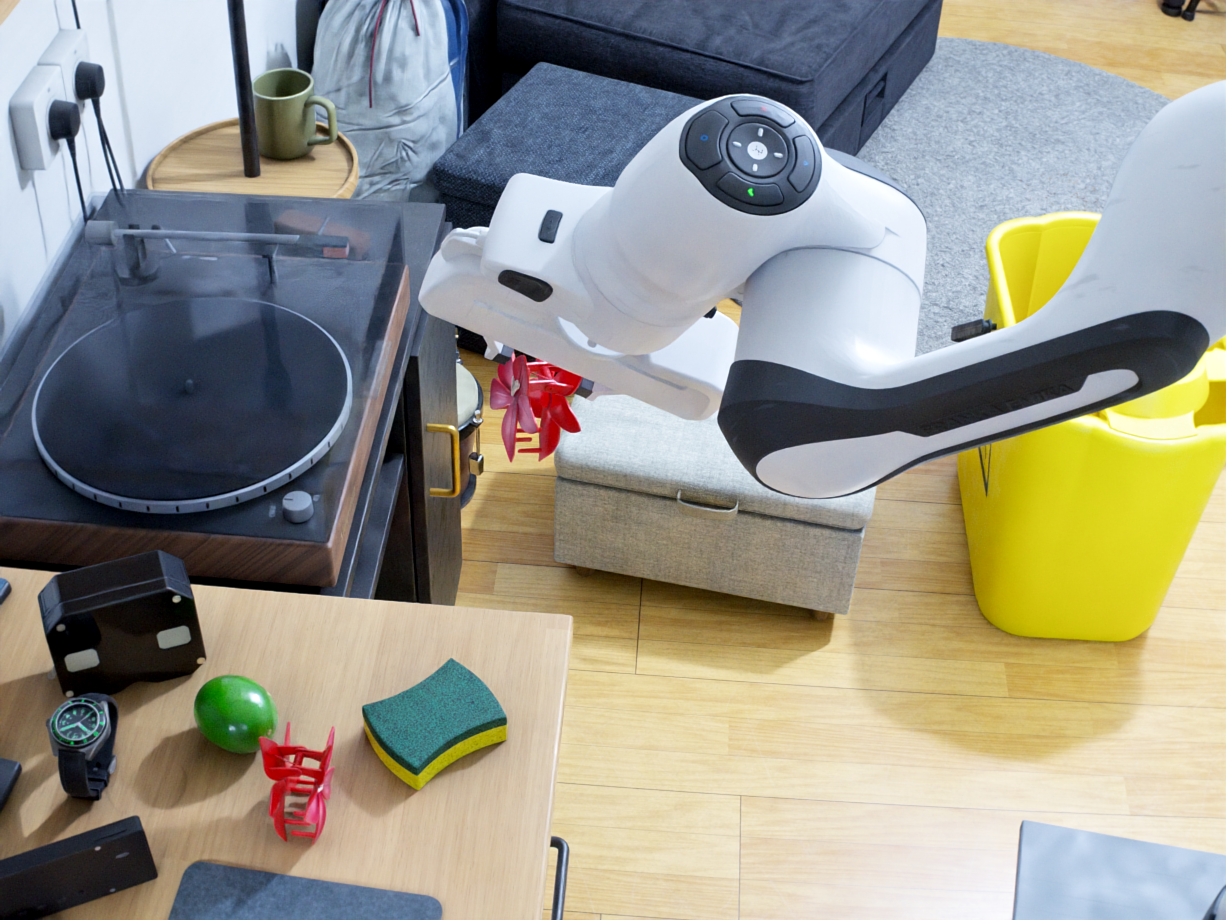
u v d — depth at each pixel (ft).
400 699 3.770
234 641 4.004
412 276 5.643
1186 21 12.451
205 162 6.646
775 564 7.121
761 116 2.605
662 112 8.474
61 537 4.383
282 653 3.981
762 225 2.572
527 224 2.960
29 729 3.760
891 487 8.120
